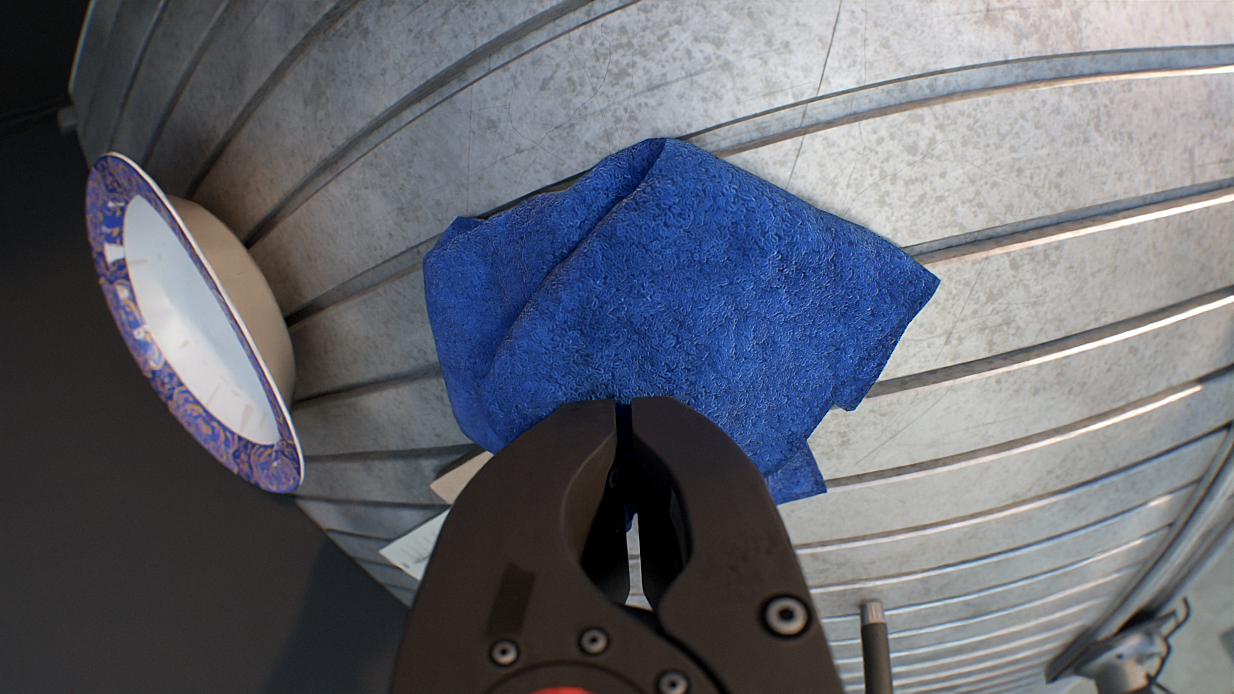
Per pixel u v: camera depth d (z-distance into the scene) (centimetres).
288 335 21.8
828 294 13.6
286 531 38.2
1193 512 13.2
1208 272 8.4
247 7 13.0
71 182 20.3
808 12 10.3
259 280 19.4
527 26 12.6
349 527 38.8
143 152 19.2
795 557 6.2
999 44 8.8
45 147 17.1
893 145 11.7
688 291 13.2
